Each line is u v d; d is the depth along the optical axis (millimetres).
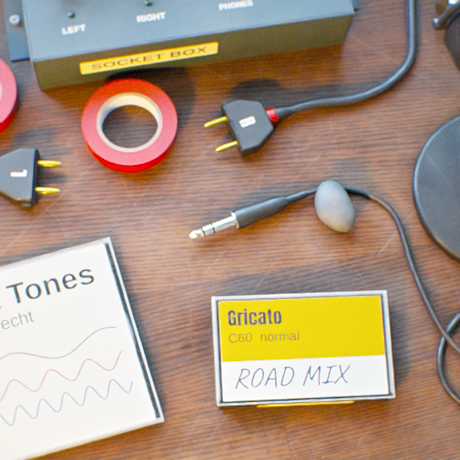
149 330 690
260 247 705
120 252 700
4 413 665
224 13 690
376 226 712
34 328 678
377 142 725
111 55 690
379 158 722
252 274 701
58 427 665
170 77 728
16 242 698
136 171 710
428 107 732
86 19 684
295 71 733
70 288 684
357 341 679
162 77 727
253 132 707
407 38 738
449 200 709
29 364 673
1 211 702
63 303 682
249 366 673
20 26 729
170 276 698
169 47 695
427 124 729
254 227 708
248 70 731
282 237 707
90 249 690
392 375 691
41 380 671
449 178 712
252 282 700
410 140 726
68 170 710
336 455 679
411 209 716
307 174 717
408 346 696
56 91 722
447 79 737
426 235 712
